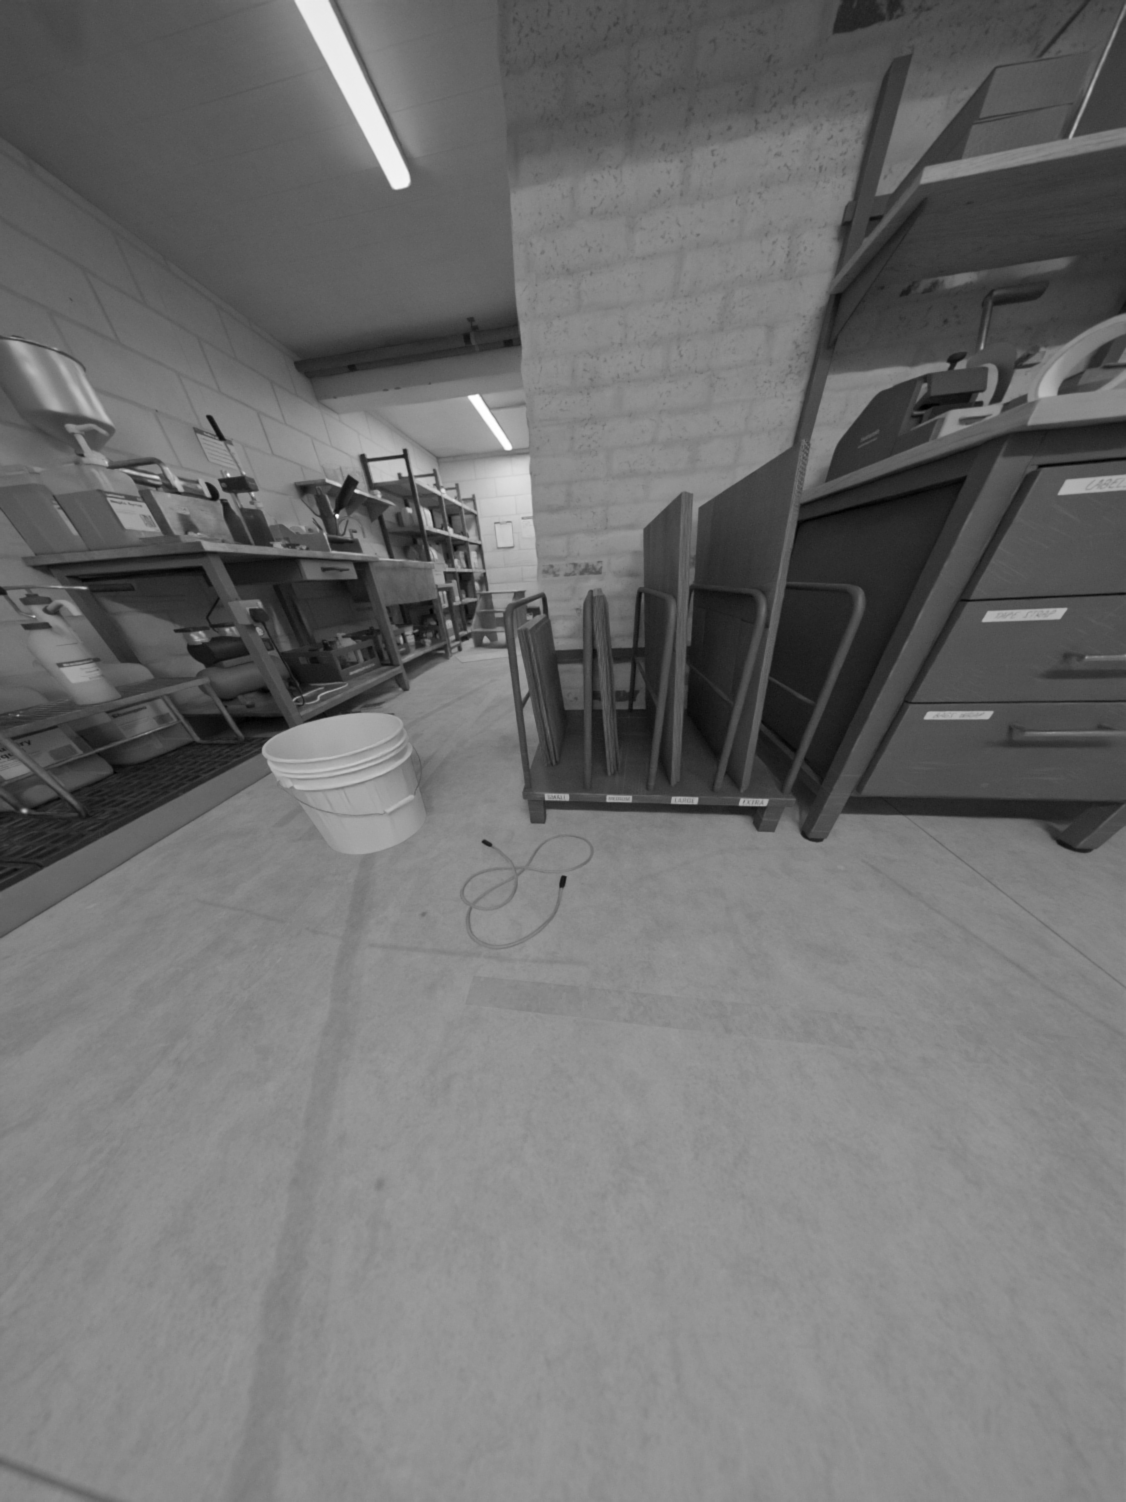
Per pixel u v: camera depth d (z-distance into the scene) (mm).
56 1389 317
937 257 728
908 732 681
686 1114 455
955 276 806
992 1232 363
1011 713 638
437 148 1256
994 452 478
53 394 1113
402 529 3198
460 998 597
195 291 1712
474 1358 319
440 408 3112
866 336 867
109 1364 326
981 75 675
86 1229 398
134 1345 334
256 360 2021
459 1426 294
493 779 1250
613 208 811
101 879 905
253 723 1945
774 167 755
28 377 1080
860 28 665
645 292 871
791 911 711
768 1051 509
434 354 2222
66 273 1295
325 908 782
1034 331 833
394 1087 496
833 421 956
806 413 922
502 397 2991
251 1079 513
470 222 1521
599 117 746
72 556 1162
